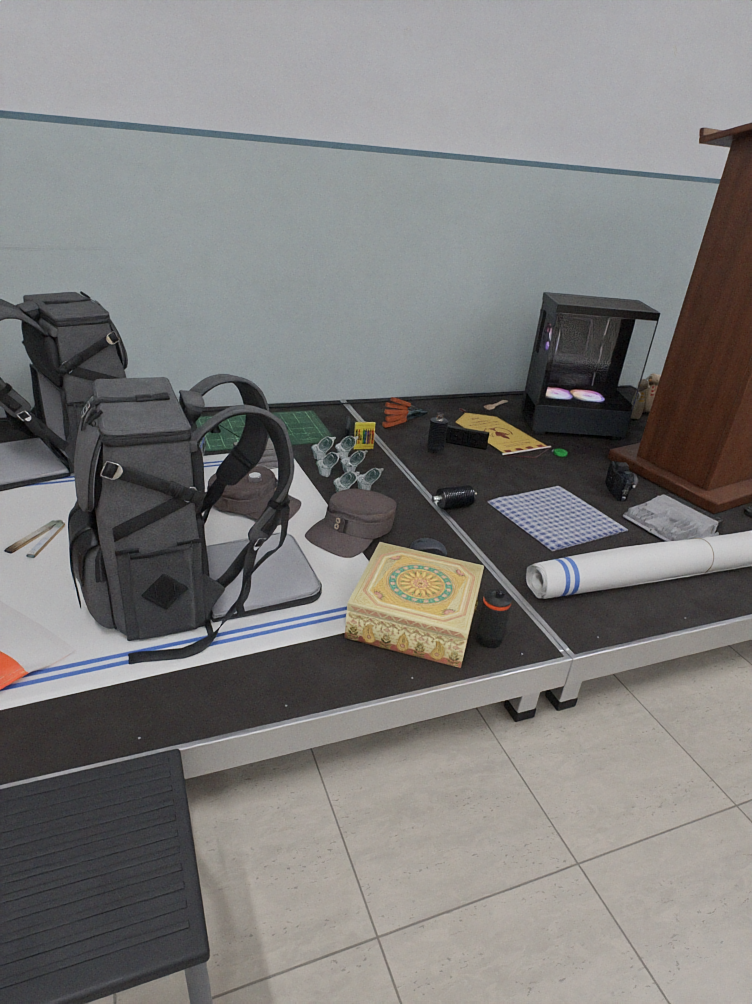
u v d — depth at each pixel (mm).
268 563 1562
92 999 582
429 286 2606
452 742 1434
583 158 2580
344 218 2360
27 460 1919
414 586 1423
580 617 1537
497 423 2581
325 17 2045
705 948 1099
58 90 1896
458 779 1351
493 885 1162
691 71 2568
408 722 1308
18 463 1895
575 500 2052
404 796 1305
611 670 1483
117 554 1218
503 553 1754
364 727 1266
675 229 2897
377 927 1083
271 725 1181
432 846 1217
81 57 1879
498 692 1368
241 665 1305
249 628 1401
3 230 2010
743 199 1850
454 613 1354
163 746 1120
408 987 1010
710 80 2615
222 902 1097
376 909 1108
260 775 1319
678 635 1515
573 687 1518
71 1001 573
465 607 1376
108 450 1135
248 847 1184
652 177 2731
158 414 1194
